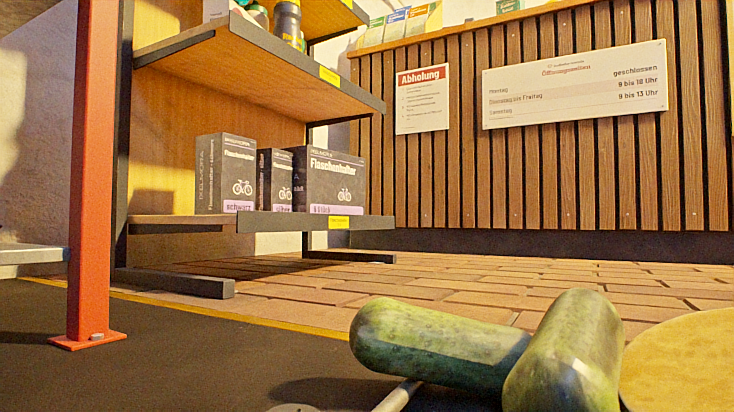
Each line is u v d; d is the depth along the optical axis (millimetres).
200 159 819
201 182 815
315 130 1857
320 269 1066
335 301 632
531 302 629
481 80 1564
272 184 951
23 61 874
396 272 1008
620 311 561
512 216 1489
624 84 1315
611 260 1346
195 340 418
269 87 1025
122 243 817
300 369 338
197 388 297
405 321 274
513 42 1507
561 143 1414
